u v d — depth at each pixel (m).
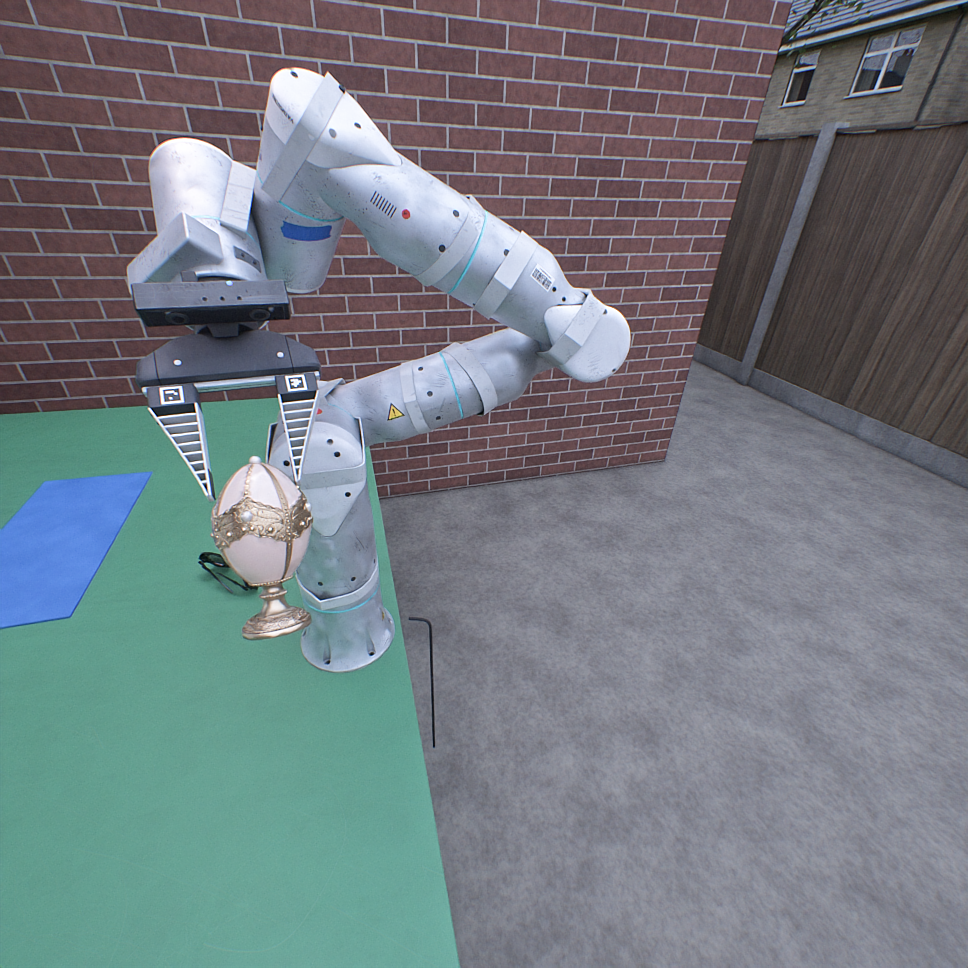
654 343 2.675
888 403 3.335
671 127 2.133
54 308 1.848
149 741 0.700
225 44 1.619
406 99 1.821
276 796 0.643
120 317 1.918
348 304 2.125
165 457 1.372
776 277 3.958
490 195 2.064
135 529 1.100
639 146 2.135
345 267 2.047
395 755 0.691
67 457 1.355
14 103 1.560
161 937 0.528
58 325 1.878
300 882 0.568
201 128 1.704
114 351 1.971
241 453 1.406
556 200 2.150
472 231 0.555
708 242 2.459
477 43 1.798
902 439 3.271
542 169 2.071
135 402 2.089
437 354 0.707
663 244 2.396
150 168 0.539
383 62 1.750
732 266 4.411
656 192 2.257
